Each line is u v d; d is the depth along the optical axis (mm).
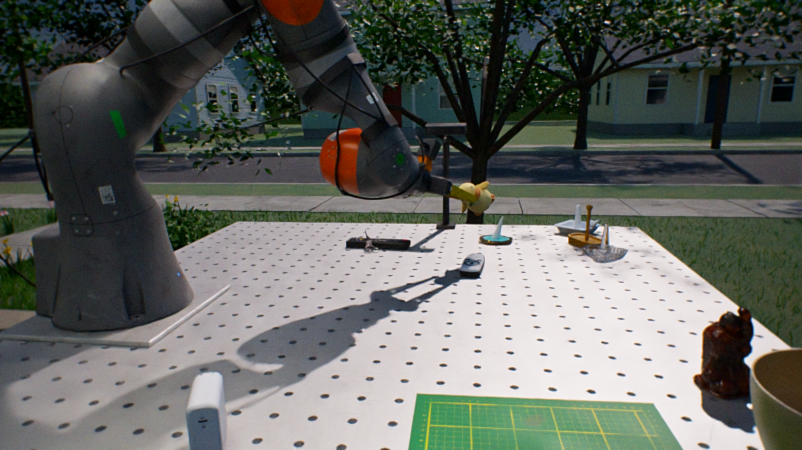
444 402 671
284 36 879
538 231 1577
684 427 614
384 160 947
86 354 831
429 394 691
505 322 921
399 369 763
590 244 1360
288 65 920
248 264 1299
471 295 1056
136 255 920
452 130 1570
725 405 657
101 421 649
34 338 880
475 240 1487
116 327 895
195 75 911
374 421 638
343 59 905
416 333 885
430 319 941
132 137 889
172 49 848
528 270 1208
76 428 636
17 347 861
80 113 819
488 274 1185
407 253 1368
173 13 839
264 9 820
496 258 1308
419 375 745
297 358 803
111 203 877
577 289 1088
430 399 679
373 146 936
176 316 951
